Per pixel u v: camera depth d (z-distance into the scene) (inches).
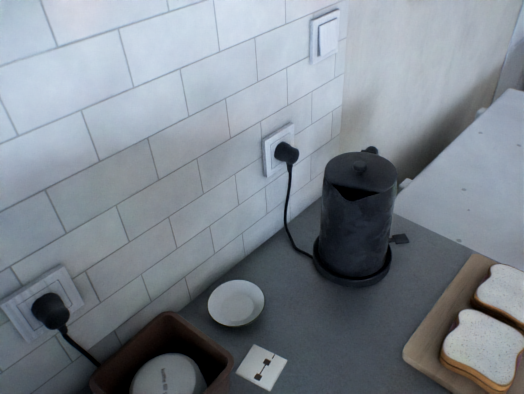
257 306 31.80
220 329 31.11
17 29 16.86
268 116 30.84
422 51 46.72
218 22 24.04
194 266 31.62
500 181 45.73
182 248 29.76
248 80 27.77
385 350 29.23
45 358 24.72
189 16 22.47
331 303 32.39
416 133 55.76
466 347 27.07
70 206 21.85
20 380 24.03
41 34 17.57
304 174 38.02
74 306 24.22
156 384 25.27
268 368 28.46
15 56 17.19
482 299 29.78
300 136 35.03
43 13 17.31
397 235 35.31
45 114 19.02
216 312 31.56
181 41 22.74
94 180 22.28
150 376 25.67
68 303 23.82
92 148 21.43
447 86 57.18
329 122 37.54
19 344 22.99
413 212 42.64
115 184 23.36
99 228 23.78
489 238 39.44
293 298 32.91
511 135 52.45
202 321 31.71
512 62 89.65
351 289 33.31
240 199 32.45
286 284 33.99
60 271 22.53
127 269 26.67
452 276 33.81
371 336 30.10
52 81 18.66
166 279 29.85
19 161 19.02
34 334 22.97
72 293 23.74
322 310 31.95
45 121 19.15
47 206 20.91
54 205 21.16
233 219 32.84
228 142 28.80
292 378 28.02
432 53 48.96
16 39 16.97
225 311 31.92
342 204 29.09
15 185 19.32
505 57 72.41
